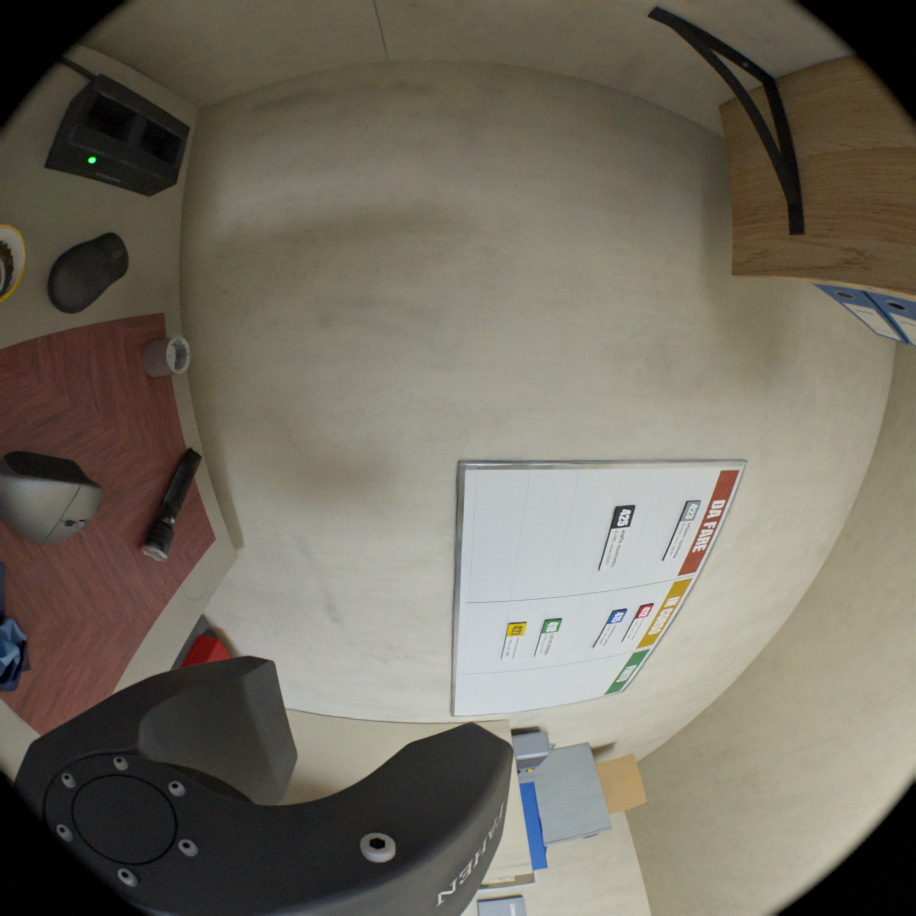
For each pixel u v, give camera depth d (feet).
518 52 0.738
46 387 0.423
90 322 0.564
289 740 0.325
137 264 0.712
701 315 1.386
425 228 1.207
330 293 1.291
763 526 2.063
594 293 1.346
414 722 2.911
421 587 1.982
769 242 0.783
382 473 1.649
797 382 1.553
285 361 1.393
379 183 1.107
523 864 1.344
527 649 2.272
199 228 1.071
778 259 0.766
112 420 0.726
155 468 0.963
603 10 0.360
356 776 2.208
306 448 1.572
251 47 0.460
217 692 0.231
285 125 0.915
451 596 2.028
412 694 2.595
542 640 2.198
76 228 0.373
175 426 1.087
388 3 0.410
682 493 1.767
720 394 1.569
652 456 1.701
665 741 4.929
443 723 2.942
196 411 1.445
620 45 0.542
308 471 1.623
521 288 1.332
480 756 0.205
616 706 3.172
